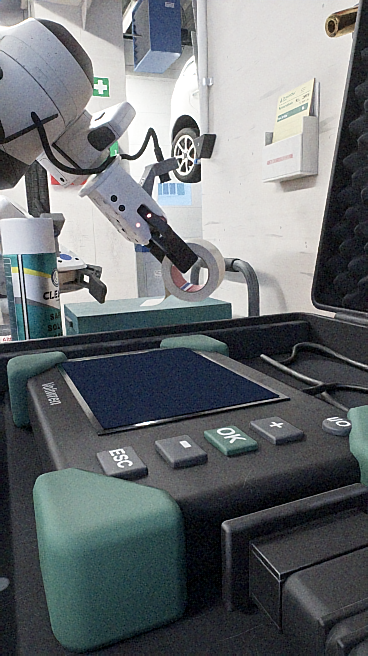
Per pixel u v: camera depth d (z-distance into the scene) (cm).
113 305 93.8
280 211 85.3
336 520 16.2
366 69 50.1
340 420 22.1
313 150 73.4
